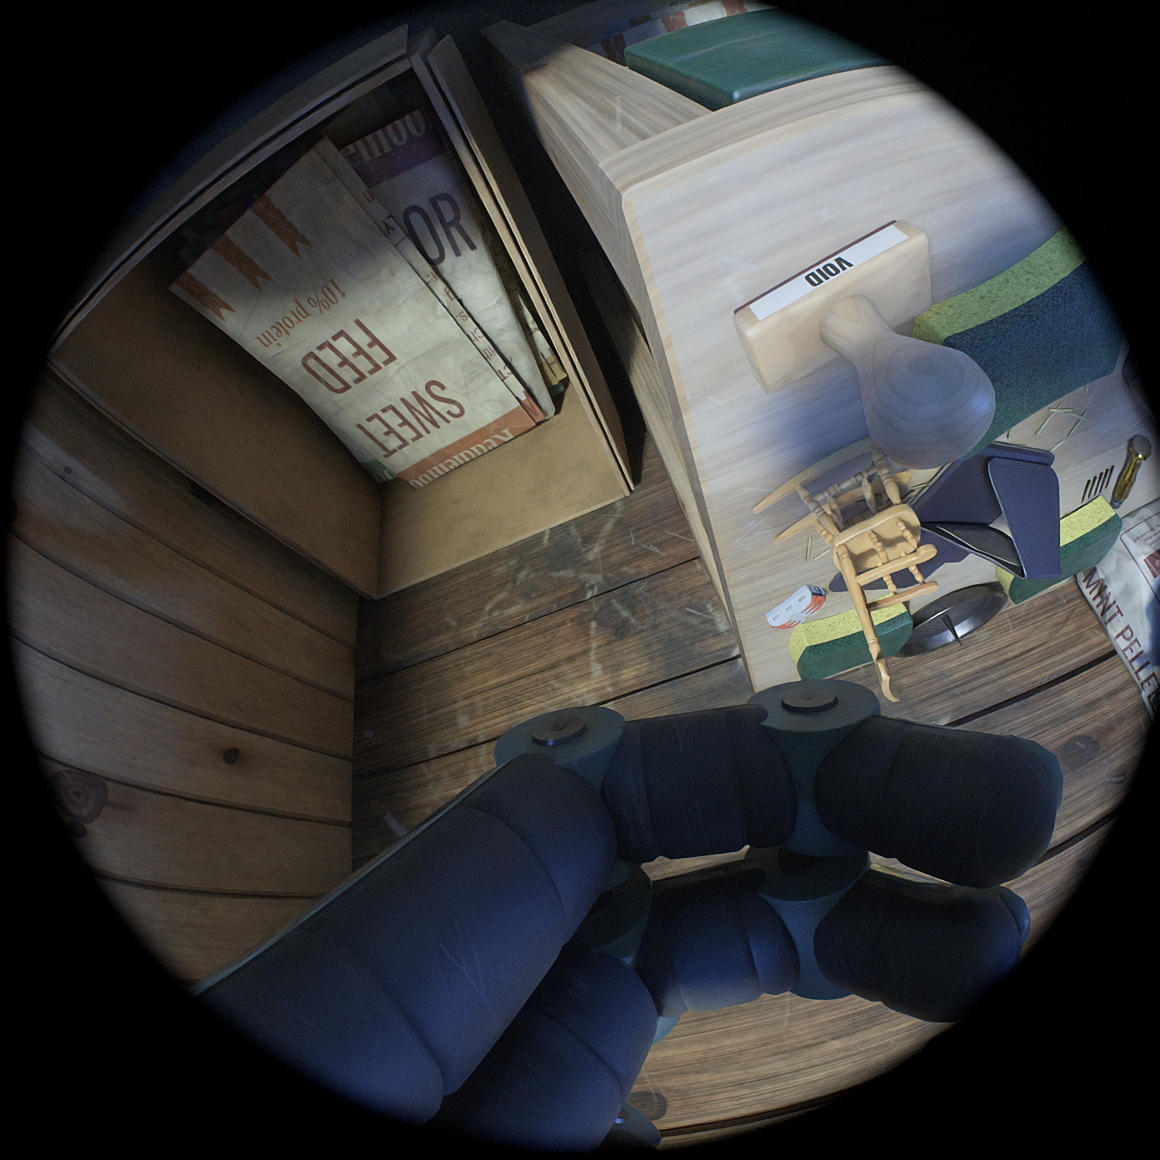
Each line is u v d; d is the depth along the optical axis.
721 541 0.267
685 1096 0.374
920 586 0.216
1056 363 0.167
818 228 0.142
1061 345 0.160
